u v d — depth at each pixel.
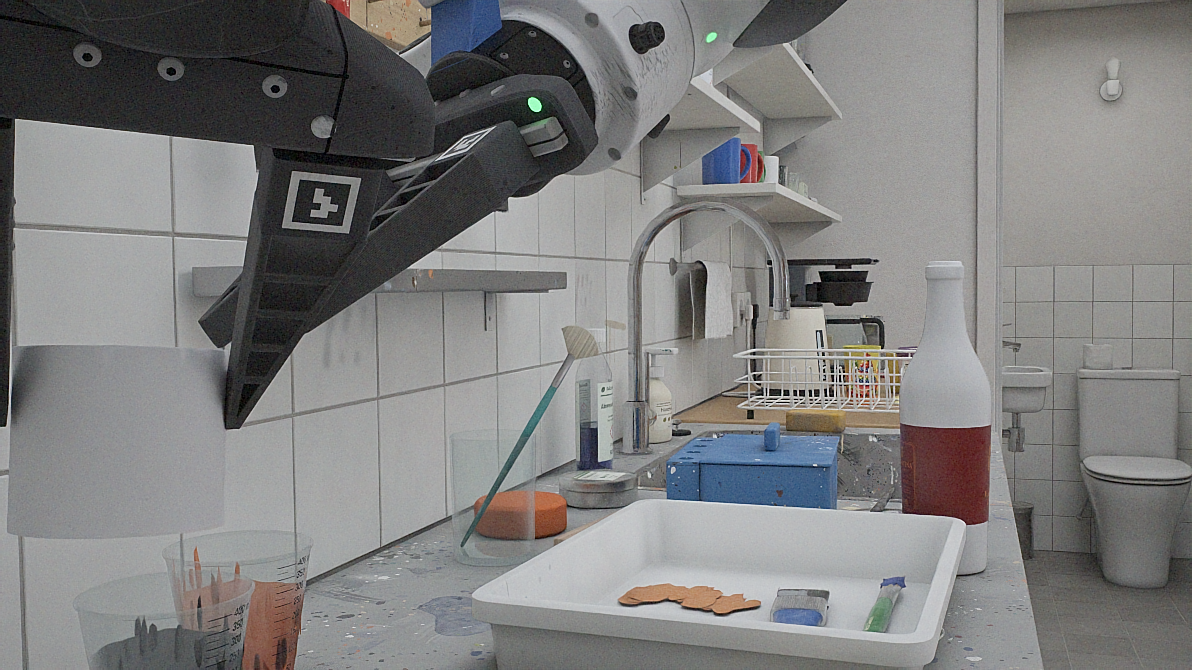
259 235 0.287
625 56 0.429
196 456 0.312
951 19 3.324
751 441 1.278
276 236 0.307
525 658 0.757
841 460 1.990
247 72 0.249
